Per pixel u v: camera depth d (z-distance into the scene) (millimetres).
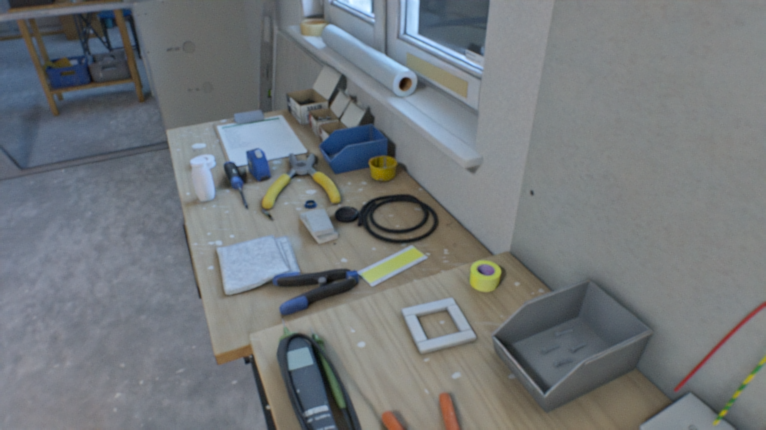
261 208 1133
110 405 1549
